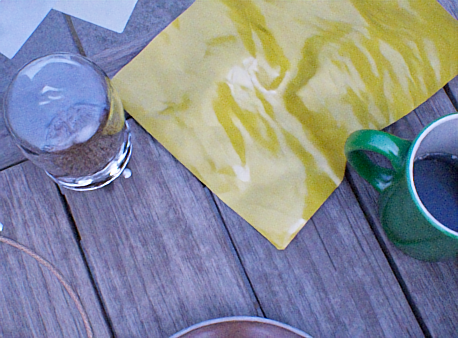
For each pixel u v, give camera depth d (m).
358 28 0.512
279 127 0.508
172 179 0.501
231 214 0.493
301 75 0.507
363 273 0.480
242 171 0.496
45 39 1.350
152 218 0.493
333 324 0.471
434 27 0.519
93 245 0.487
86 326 0.468
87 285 0.479
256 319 0.443
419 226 0.413
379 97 0.494
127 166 0.504
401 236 0.455
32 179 0.501
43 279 0.480
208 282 0.479
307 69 0.505
